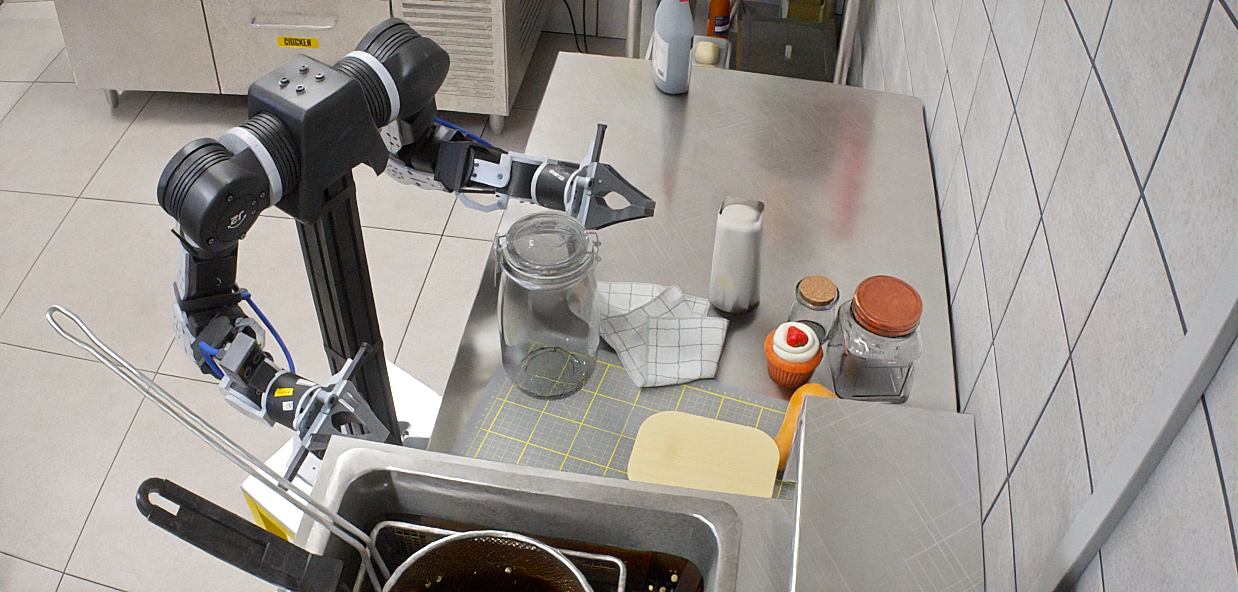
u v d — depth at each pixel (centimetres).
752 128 169.9
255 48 288.9
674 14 165.9
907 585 62.0
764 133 169.0
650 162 162.8
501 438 126.0
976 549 63.7
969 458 68.7
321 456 105.5
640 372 133.3
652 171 161.3
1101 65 89.3
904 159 165.8
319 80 115.9
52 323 70.0
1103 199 87.4
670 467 107.8
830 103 175.8
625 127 168.9
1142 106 78.7
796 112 173.5
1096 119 90.4
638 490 81.9
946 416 71.2
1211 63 64.6
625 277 145.4
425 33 278.0
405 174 147.4
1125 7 82.8
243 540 72.4
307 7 276.5
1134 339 77.2
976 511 65.7
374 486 83.9
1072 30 98.5
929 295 144.6
